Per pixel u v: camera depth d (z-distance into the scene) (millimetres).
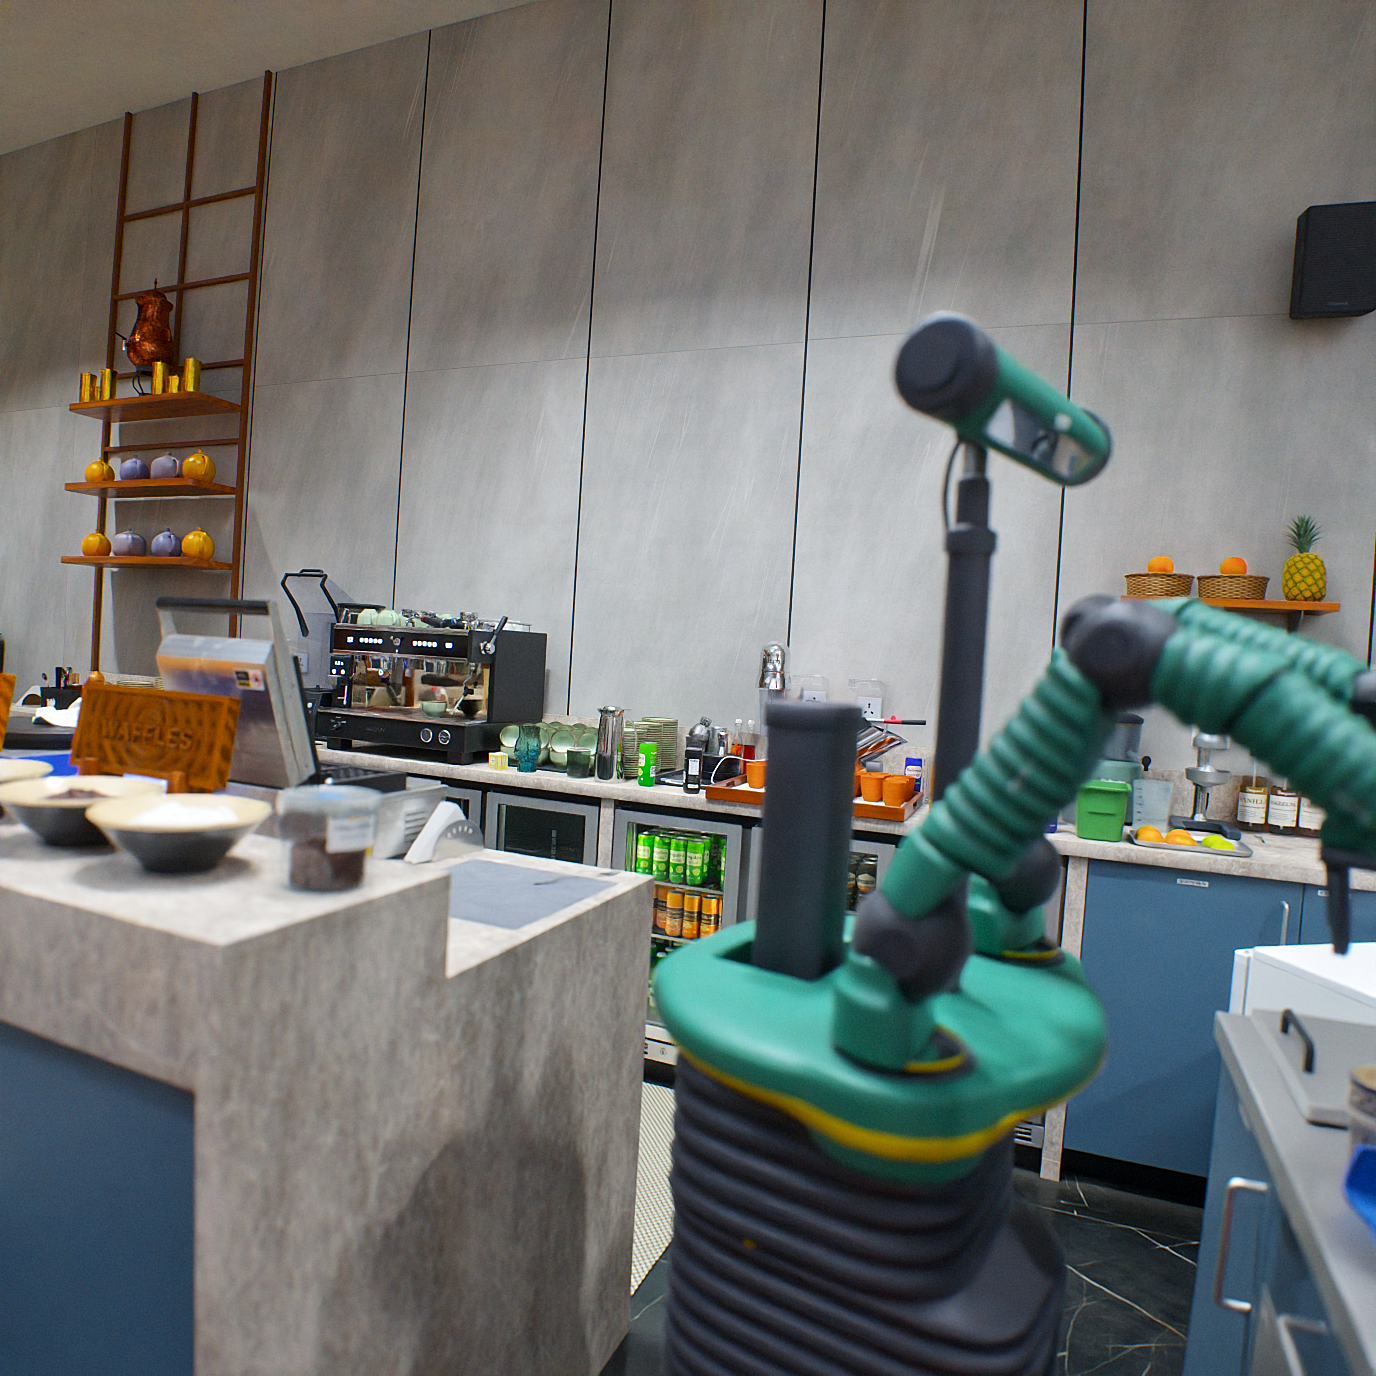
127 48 4252
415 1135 1169
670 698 3636
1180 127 2931
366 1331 1097
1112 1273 2125
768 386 3476
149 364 4464
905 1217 883
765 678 3288
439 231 4048
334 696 3962
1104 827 2513
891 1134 763
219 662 1545
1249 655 669
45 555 5096
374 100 4191
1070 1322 1951
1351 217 2559
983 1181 947
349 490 4243
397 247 4137
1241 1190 1203
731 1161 976
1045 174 3094
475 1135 1299
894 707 3305
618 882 1769
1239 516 2883
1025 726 758
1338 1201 892
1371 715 826
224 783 1451
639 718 3687
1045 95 3089
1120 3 2992
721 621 3553
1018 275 3132
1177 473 2951
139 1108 963
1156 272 2967
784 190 3446
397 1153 1137
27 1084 1038
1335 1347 787
